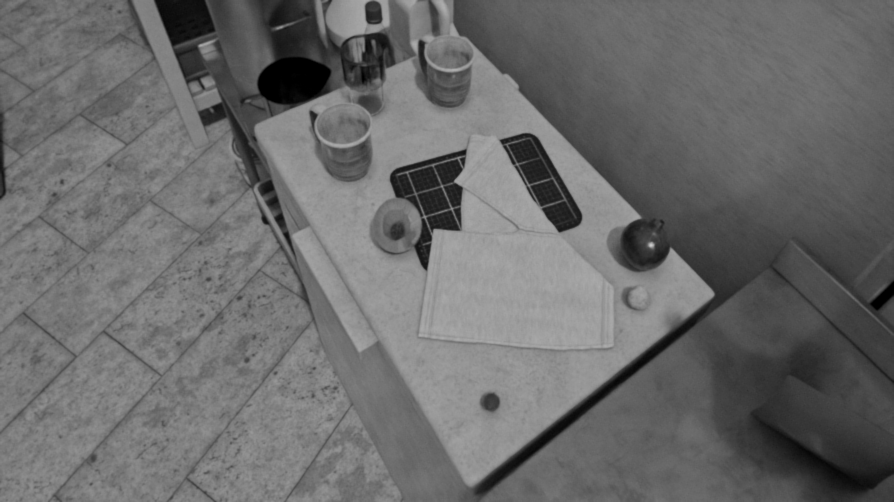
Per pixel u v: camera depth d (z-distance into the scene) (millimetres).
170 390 1677
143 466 1559
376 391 1134
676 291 922
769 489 721
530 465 722
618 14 1049
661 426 758
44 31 2527
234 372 1715
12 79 2353
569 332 868
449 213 983
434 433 794
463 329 861
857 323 819
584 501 702
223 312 1821
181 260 1919
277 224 1843
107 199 2042
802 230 908
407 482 1297
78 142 2182
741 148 942
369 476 1572
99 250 1925
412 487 1258
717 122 961
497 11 1364
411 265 925
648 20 997
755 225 981
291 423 1641
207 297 1848
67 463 1554
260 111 1419
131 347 1743
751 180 951
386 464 1520
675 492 713
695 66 954
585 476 718
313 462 1585
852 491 724
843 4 726
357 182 1015
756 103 886
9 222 1969
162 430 1613
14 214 1988
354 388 1439
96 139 2195
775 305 869
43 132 2202
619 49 1082
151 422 1624
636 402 774
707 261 1111
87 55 2456
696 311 911
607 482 716
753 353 823
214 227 1998
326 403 1677
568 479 715
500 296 896
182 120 2111
